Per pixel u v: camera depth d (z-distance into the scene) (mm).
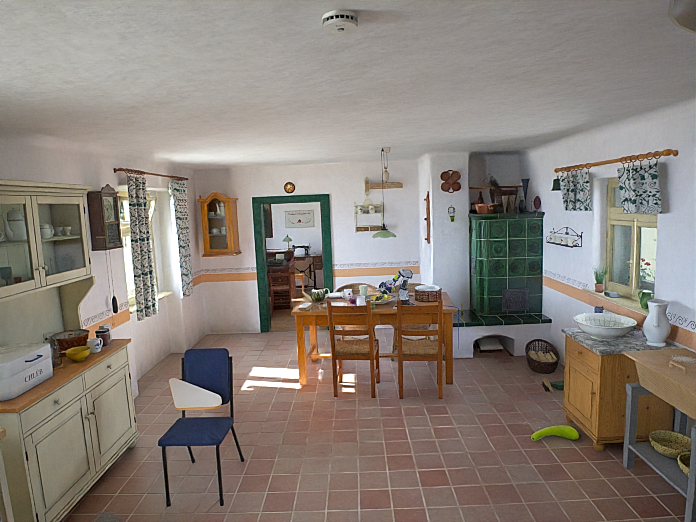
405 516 2612
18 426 2262
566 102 2813
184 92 2230
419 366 5036
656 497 2642
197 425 2856
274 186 6424
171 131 3300
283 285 7918
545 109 3023
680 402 2481
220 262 6563
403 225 6475
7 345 2644
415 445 3391
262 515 2667
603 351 3029
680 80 2311
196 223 6455
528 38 1654
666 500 2607
